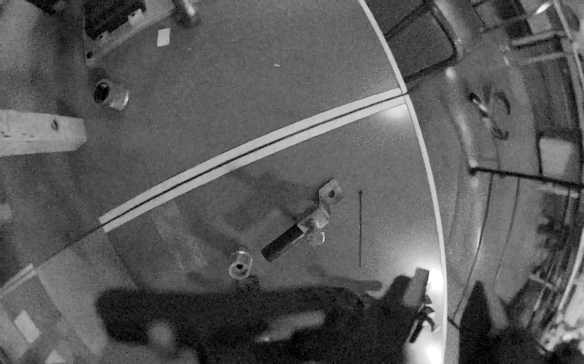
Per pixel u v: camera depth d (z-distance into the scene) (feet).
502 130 4.336
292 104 0.918
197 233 0.932
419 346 1.322
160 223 0.898
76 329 0.870
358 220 1.042
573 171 3.325
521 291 5.997
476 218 4.513
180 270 0.942
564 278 7.951
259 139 0.917
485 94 4.081
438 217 1.126
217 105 0.869
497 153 4.385
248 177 0.934
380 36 0.926
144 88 0.799
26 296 0.733
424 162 1.061
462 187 4.269
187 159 0.881
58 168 0.753
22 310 0.714
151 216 0.887
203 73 0.837
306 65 0.900
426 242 1.138
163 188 0.879
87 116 0.756
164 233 0.907
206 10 0.785
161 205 0.888
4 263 0.644
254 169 0.933
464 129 4.074
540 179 2.335
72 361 0.877
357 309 0.180
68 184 0.780
